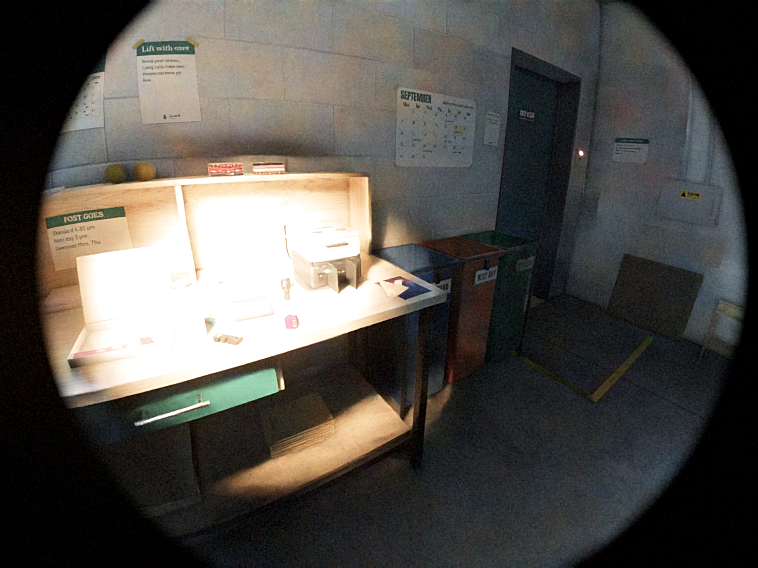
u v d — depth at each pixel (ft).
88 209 3.135
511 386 6.246
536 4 6.274
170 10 3.013
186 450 3.576
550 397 5.905
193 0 3.118
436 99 5.511
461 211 6.688
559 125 8.734
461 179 6.422
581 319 8.959
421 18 4.874
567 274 10.582
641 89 7.593
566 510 3.722
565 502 3.840
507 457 4.637
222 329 2.652
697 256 7.237
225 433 4.193
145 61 3.068
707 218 6.641
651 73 7.243
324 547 3.344
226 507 3.160
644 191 8.136
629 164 8.335
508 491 4.081
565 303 10.006
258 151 4.128
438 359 5.557
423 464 4.549
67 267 3.124
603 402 5.690
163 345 2.283
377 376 6.019
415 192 5.840
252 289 3.375
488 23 5.679
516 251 5.899
